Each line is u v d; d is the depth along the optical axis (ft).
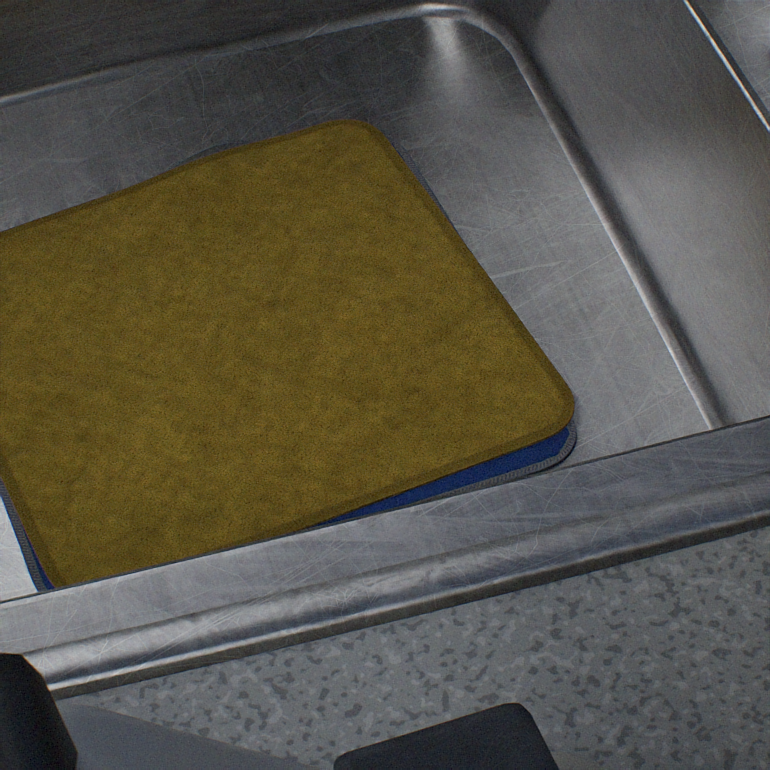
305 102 2.944
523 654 1.687
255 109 2.944
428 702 1.665
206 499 2.489
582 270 2.693
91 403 2.600
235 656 1.705
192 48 3.020
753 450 1.791
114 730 0.851
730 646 1.674
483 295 2.662
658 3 2.284
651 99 2.424
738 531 1.744
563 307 2.655
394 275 2.691
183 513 2.478
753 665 1.660
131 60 3.009
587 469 1.793
